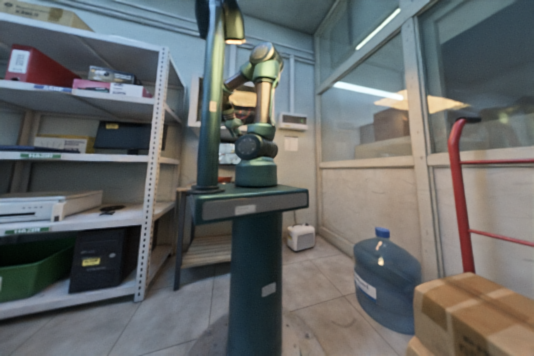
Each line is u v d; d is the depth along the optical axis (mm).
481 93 685
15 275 660
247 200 360
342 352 542
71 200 811
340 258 1120
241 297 415
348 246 1171
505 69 624
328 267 1016
